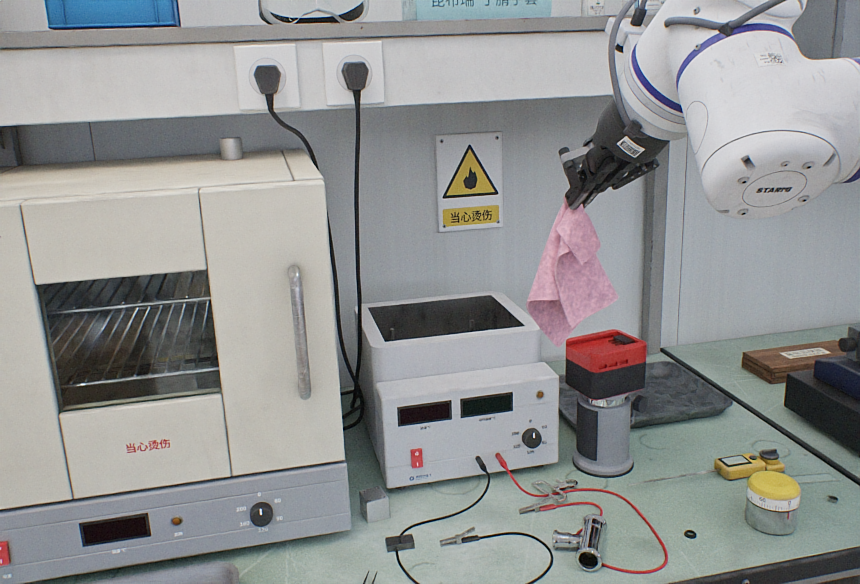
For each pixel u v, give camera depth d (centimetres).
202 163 107.5
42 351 83.5
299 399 91.4
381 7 131.3
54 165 112.7
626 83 73.6
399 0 131.6
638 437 121.7
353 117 134.9
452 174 140.9
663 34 68.3
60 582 92.2
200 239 84.2
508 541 96.5
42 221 80.2
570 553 93.6
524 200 145.8
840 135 58.1
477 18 113.8
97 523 89.7
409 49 108.3
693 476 109.7
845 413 113.6
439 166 140.0
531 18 110.2
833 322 169.0
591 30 113.6
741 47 60.5
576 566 91.2
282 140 133.2
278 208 85.2
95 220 81.3
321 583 90.0
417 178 140.1
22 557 88.8
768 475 97.4
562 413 126.2
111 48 99.9
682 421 126.4
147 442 88.6
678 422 126.2
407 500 106.6
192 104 103.8
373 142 136.7
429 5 111.8
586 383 106.9
